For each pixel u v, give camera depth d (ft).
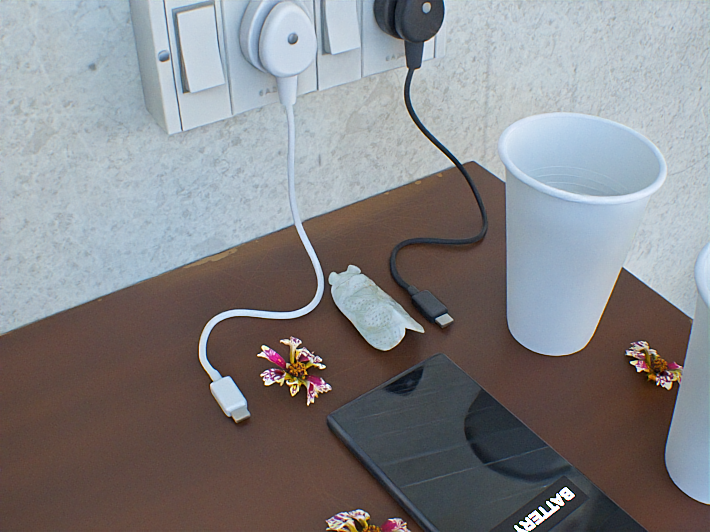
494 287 1.468
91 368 1.314
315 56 1.320
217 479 1.129
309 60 1.222
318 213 1.680
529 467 1.097
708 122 2.404
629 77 2.032
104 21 1.195
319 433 1.198
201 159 1.444
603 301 1.247
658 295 1.437
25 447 1.172
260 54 1.188
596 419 1.202
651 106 2.165
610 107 2.055
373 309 1.345
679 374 1.227
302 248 1.577
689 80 2.210
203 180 1.472
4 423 1.211
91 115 1.272
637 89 2.082
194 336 1.377
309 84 1.341
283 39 1.175
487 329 1.377
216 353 1.342
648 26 1.962
